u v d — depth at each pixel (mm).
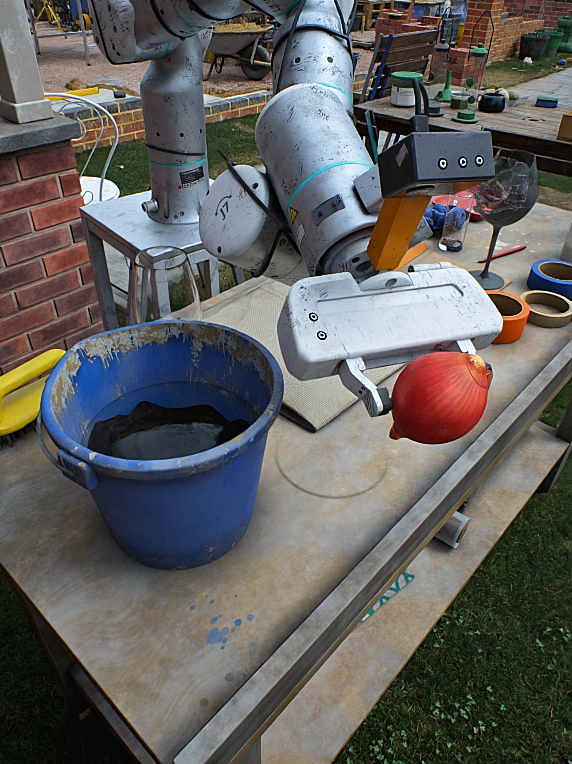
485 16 7280
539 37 8261
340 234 483
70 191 1725
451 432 424
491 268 1171
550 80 7072
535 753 1173
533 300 1054
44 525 643
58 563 604
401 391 434
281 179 541
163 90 1077
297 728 1013
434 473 716
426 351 503
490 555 1559
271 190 573
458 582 1250
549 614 1418
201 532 557
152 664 522
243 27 6327
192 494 506
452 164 382
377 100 2701
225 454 475
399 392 436
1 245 1643
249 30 6278
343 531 644
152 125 1125
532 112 2568
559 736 1206
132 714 488
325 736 1003
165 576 594
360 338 455
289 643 489
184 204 1210
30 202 1650
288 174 531
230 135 4635
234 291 1076
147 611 563
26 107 1579
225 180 596
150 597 575
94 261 1351
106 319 1451
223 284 2745
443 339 478
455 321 488
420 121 394
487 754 1183
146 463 460
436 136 377
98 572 597
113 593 578
